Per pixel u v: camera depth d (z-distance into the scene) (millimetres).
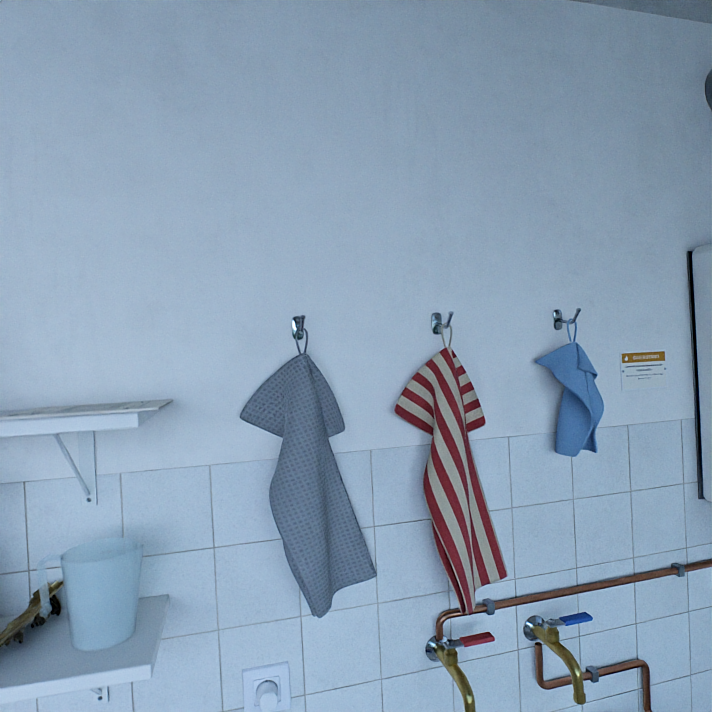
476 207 1050
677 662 1158
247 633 923
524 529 1065
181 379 903
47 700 841
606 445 1119
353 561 943
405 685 996
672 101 1180
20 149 845
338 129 981
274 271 946
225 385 921
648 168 1159
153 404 771
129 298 884
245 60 939
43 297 850
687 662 1165
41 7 855
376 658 982
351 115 987
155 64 900
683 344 1175
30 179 848
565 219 1102
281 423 922
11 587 831
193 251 911
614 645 1116
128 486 878
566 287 1100
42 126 854
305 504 870
